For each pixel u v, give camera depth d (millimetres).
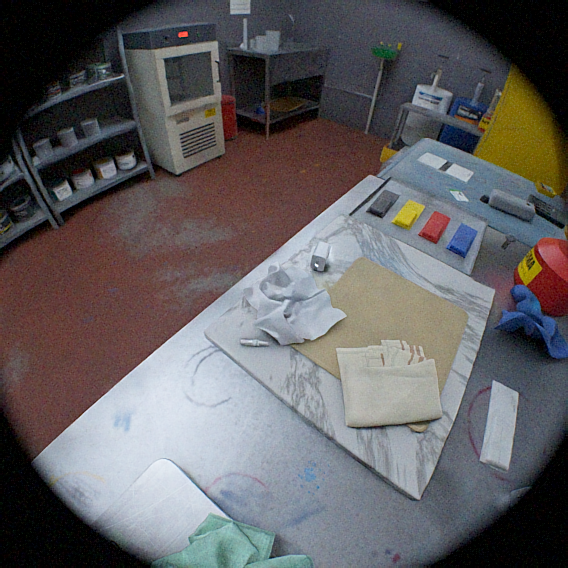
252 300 493
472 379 451
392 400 375
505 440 371
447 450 375
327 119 3801
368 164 2928
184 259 1824
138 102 2141
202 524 274
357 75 3186
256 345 437
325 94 3584
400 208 774
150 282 1678
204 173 2575
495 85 2387
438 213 767
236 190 2410
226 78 2922
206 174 2564
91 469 326
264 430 384
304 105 3555
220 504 319
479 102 2545
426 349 454
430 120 2690
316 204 2348
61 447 337
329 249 548
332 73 3346
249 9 2586
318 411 383
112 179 2188
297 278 534
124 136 2366
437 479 349
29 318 1436
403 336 468
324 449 372
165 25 1951
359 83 3235
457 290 552
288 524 310
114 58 1917
